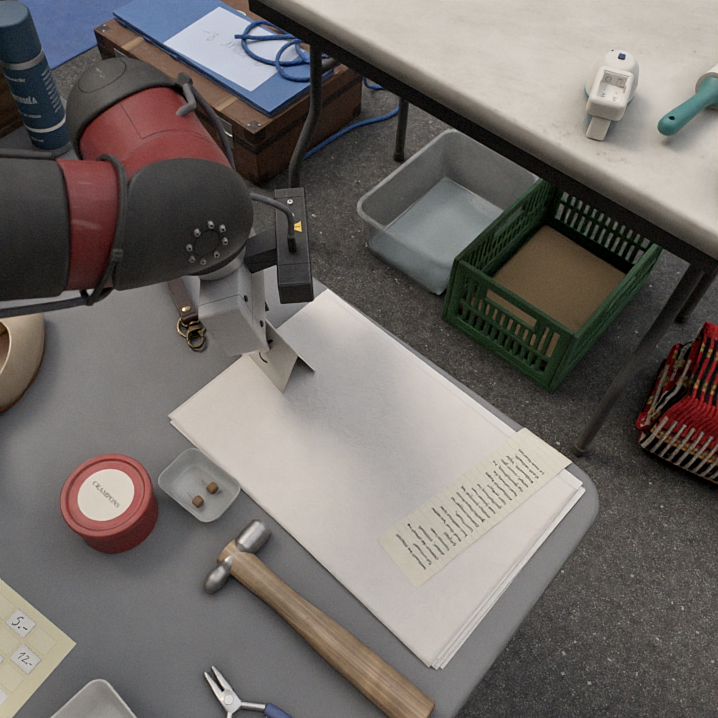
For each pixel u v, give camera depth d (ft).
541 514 2.323
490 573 2.216
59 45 7.315
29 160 1.352
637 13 3.850
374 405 2.515
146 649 2.077
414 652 2.086
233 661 2.067
